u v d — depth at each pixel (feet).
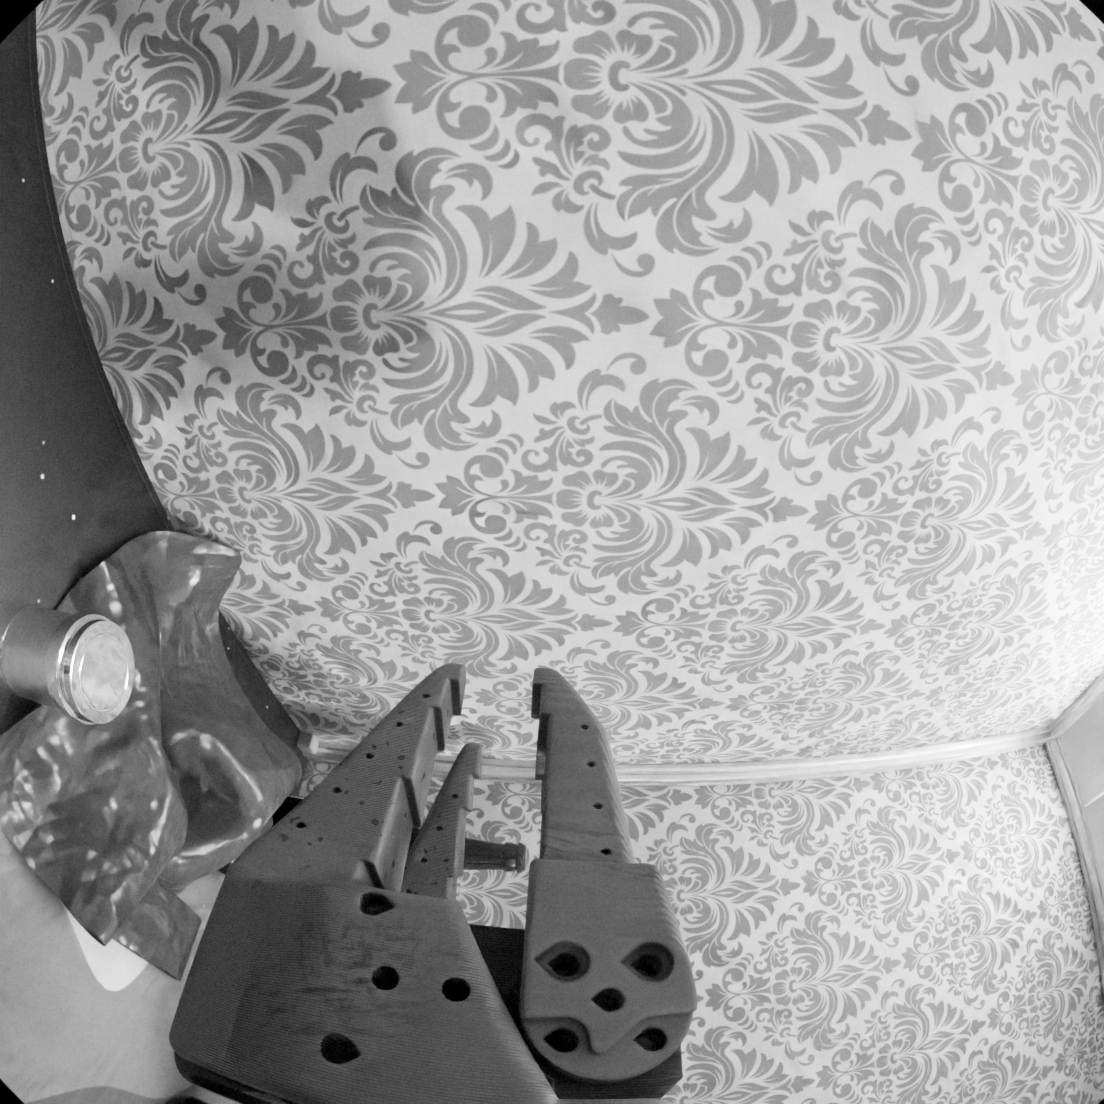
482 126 0.585
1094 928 1.167
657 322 0.793
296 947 0.169
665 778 1.829
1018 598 1.214
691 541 1.114
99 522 0.862
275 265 0.717
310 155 0.596
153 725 0.835
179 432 0.937
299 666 1.516
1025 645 1.376
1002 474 0.934
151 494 1.033
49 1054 0.389
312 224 0.675
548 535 1.116
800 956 1.397
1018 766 1.796
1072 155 0.446
